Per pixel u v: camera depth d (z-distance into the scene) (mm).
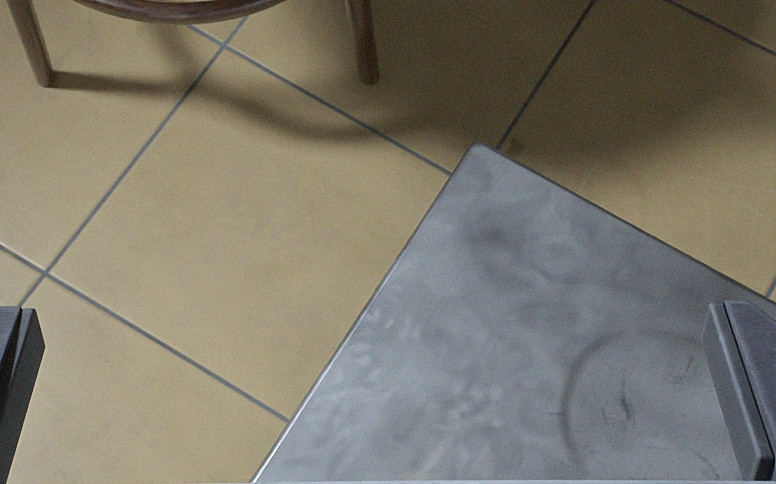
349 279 1312
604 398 1156
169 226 1326
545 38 1432
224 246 1320
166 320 1286
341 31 1425
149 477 1226
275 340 1283
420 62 1414
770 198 1367
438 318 1178
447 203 1224
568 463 1132
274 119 1379
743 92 1416
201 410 1253
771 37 1444
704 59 1430
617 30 1440
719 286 1203
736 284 1204
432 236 1210
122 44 1406
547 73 1415
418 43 1423
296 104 1387
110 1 1178
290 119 1380
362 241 1329
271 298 1300
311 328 1290
